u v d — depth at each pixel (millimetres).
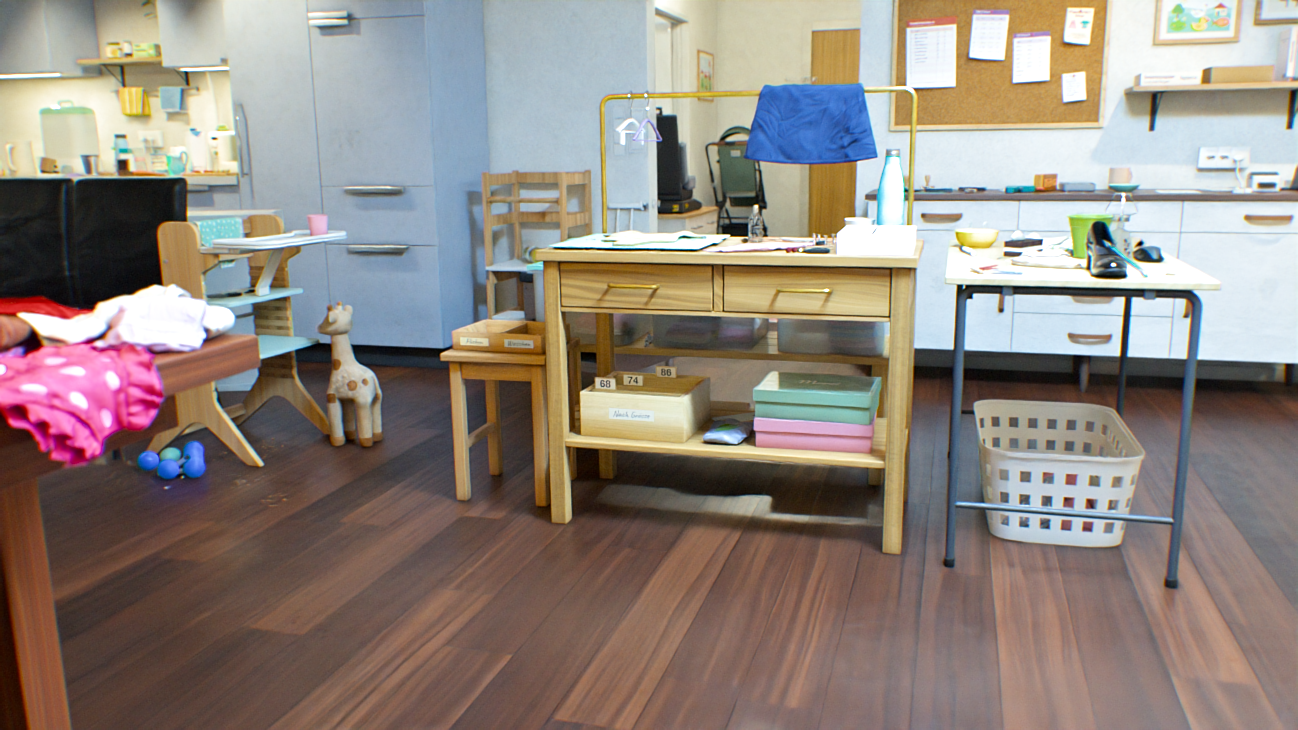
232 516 2987
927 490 3135
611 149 5090
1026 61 4494
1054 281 2355
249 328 4526
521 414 4089
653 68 5064
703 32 9023
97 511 3043
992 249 3018
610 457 3266
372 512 3006
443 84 4758
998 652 2135
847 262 2524
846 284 2551
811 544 2723
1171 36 4322
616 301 2725
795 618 2299
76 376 1250
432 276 4811
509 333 3066
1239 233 4004
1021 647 2155
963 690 1989
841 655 2131
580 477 3300
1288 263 3970
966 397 4270
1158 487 3135
